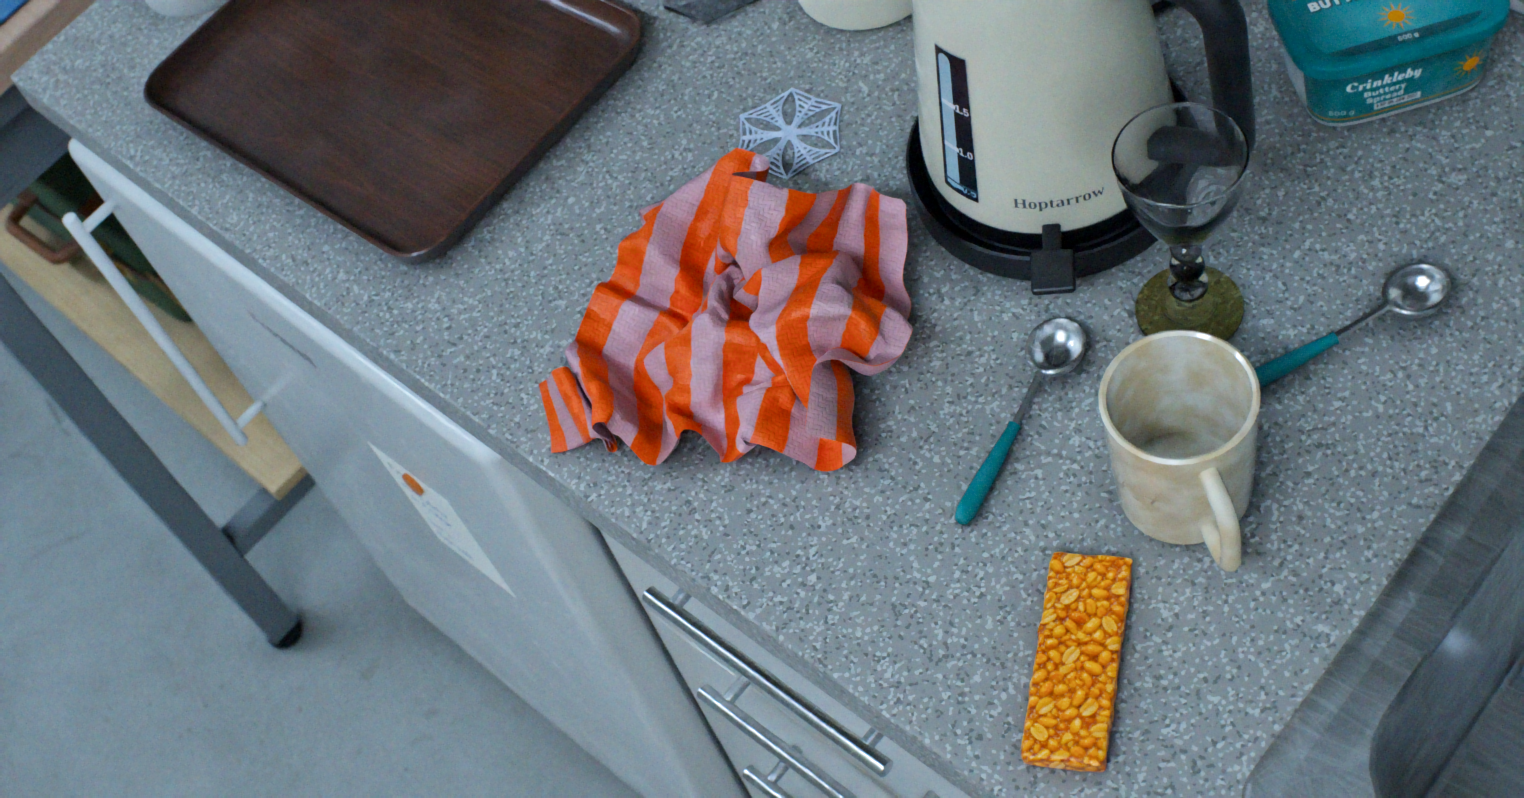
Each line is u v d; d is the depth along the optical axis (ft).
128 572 7.622
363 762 6.838
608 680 4.976
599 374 3.647
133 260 7.048
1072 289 3.493
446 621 6.575
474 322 3.972
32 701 7.353
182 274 5.094
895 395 3.606
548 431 3.755
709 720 5.234
